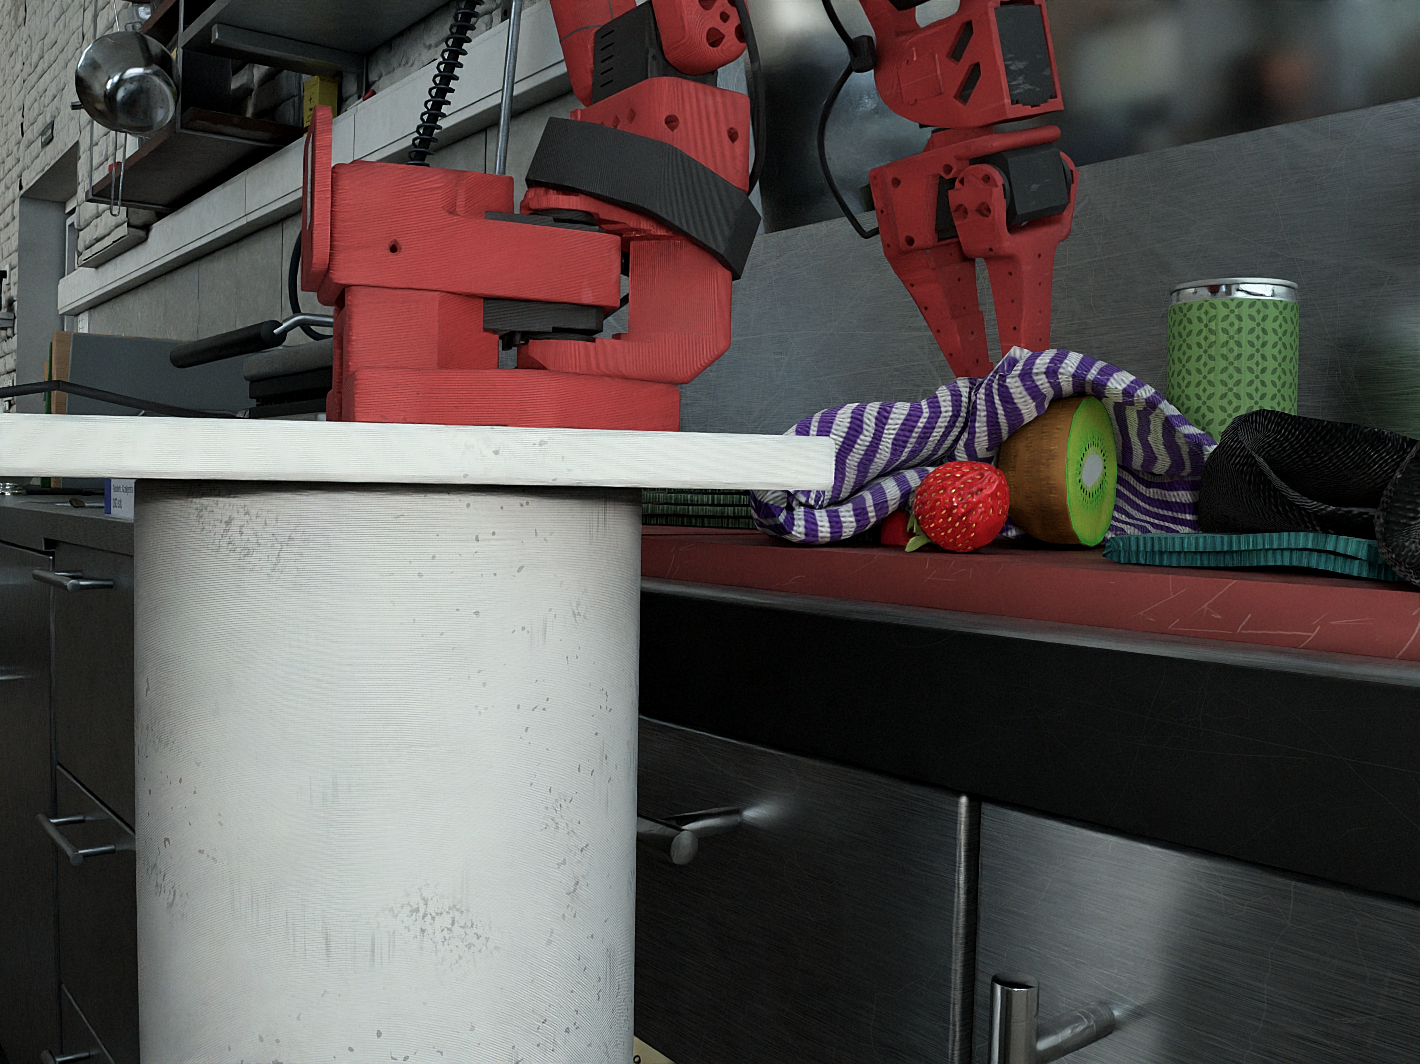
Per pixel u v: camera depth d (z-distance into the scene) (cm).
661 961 48.7
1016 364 44.1
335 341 35.0
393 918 28.4
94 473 24.2
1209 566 34.6
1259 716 28.4
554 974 30.5
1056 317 69.6
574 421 30.9
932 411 44.6
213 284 305.8
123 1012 115.4
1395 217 55.2
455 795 28.8
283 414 135.7
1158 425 45.0
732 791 45.3
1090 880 33.5
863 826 40.2
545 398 30.3
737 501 64.0
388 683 28.2
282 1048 28.4
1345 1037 28.1
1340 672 27.1
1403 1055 27.0
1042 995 34.7
